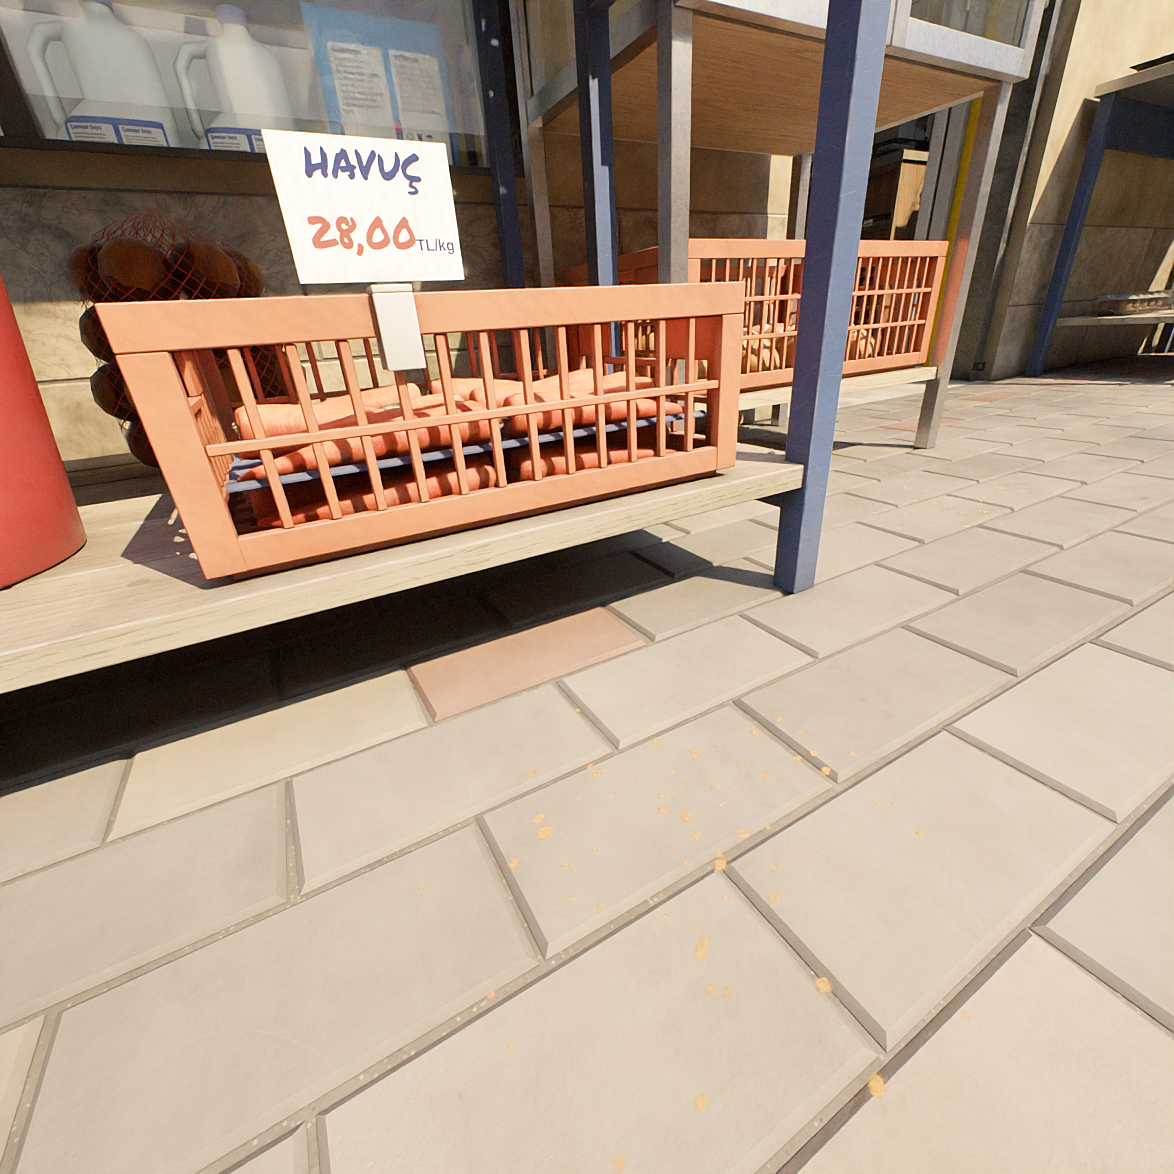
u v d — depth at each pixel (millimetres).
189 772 375
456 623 545
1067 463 926
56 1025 239
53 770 388
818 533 540
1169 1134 186
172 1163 195
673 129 615
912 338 977
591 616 541
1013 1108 195
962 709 392
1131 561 579
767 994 232
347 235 292
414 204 302
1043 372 2018
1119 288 2103
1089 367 2070
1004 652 445
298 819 332
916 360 1001
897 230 2704
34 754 402
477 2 791
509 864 296
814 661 456
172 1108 209
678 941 254
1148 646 440
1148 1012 221
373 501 368
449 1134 197
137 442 607
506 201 896
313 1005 239
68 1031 235
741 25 614
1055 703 386
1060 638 458
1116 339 2236
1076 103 1613
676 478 455
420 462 351
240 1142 201
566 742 380
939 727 377
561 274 1062
